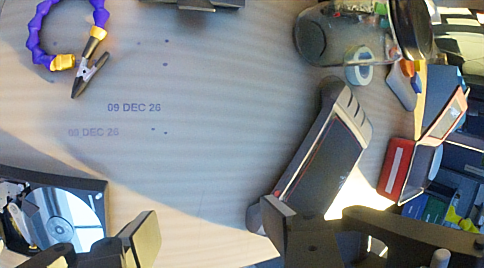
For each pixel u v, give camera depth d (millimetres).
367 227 55
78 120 155
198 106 202
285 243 76
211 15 184
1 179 115
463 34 339
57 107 143
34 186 124
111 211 185
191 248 236
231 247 263
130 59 164
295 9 221
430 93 532
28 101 127
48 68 122
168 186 207
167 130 194
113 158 177
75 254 51
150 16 161
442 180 1938
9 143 122
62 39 130
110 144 173
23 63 116
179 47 180
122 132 176
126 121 175
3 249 119
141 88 175
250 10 199
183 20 175
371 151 359
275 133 249
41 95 133
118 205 187
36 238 130
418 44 109
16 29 100
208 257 251
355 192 366
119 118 172
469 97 1165
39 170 144
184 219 223
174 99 190
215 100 208
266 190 263
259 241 282
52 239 140
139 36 162
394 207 2627
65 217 144
